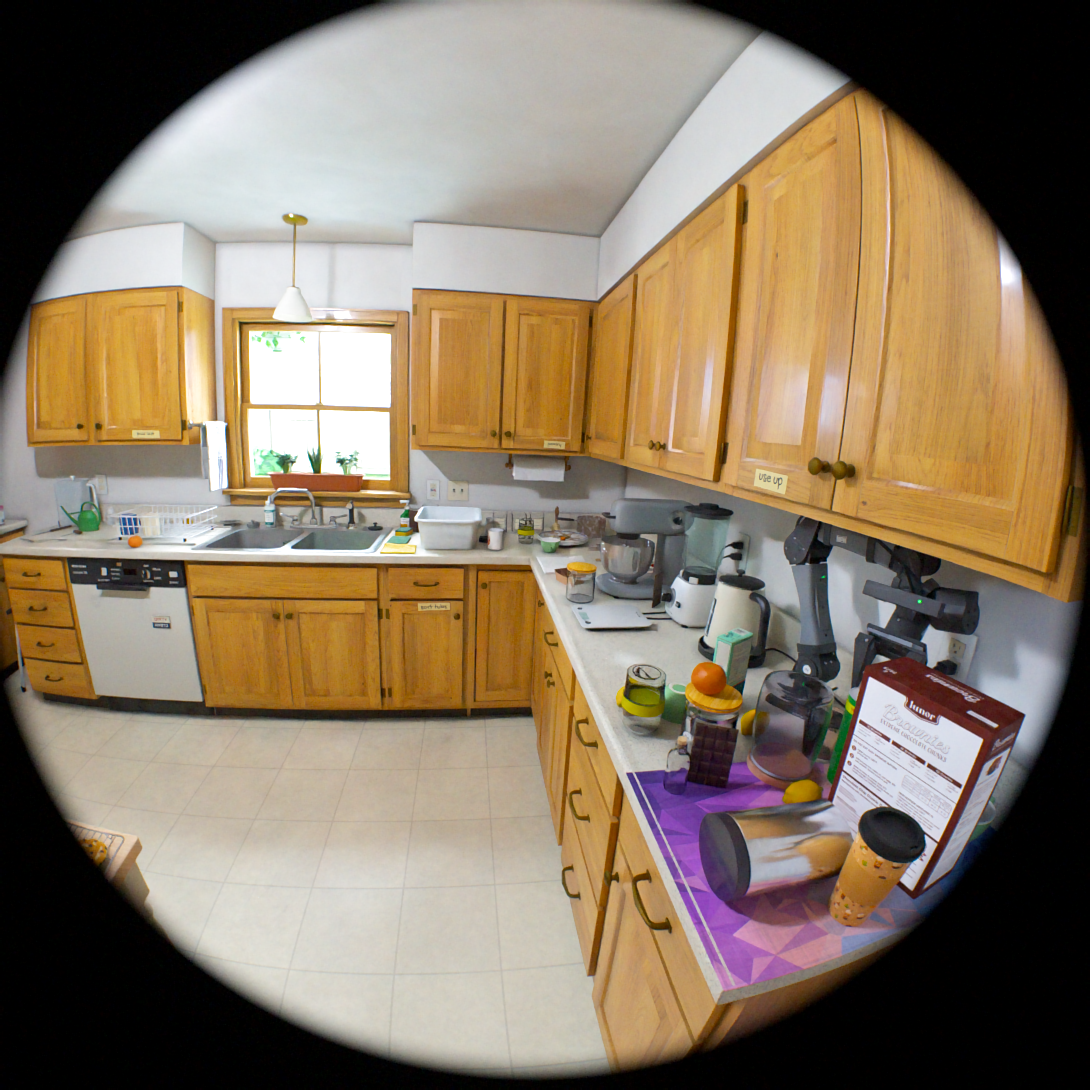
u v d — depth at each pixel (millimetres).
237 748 2080
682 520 1723
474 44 976
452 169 1622
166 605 2067
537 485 2784
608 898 1038
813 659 980
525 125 1337
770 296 927
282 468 2569
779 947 498
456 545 2264
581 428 2418
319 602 2154
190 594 2088
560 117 1287
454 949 1277
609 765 1014
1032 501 437
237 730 2209
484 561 2183
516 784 2010
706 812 734
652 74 1060
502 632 2319
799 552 1006
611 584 1755
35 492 2401
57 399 2042
